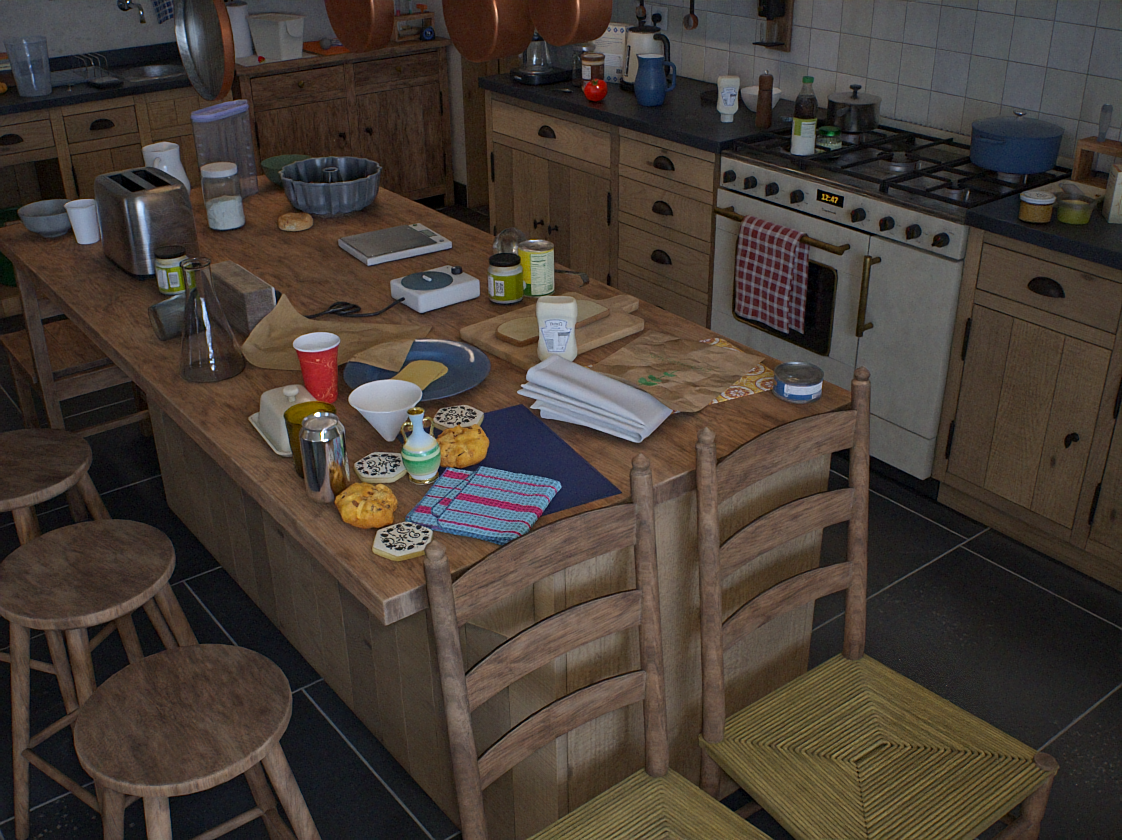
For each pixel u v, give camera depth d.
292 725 2.623
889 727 1.952
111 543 2.142
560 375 1.942
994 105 3.489
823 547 3.234
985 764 1.869
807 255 3.426
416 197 5.974
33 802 2.417
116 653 2.856
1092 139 3.147
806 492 2.063
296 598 2.743
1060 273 2.846
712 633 1.845
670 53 4.536
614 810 1.800
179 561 3.211
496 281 2.373
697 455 1.736
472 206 6.066
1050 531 3.091
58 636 2.410
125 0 5.086
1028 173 3.216
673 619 1.956
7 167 5.076
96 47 5.147
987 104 3.507
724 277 3.775
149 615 2.695
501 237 2.616
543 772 1.955
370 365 2.105
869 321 3.343
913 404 3.303
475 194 6.050
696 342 2.212
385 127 5.716
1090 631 2.882
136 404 3.819
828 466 2.076
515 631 1.798
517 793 2.065
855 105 3.623
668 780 1.857
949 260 3.069
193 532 3.325
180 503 3.346
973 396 3.165
